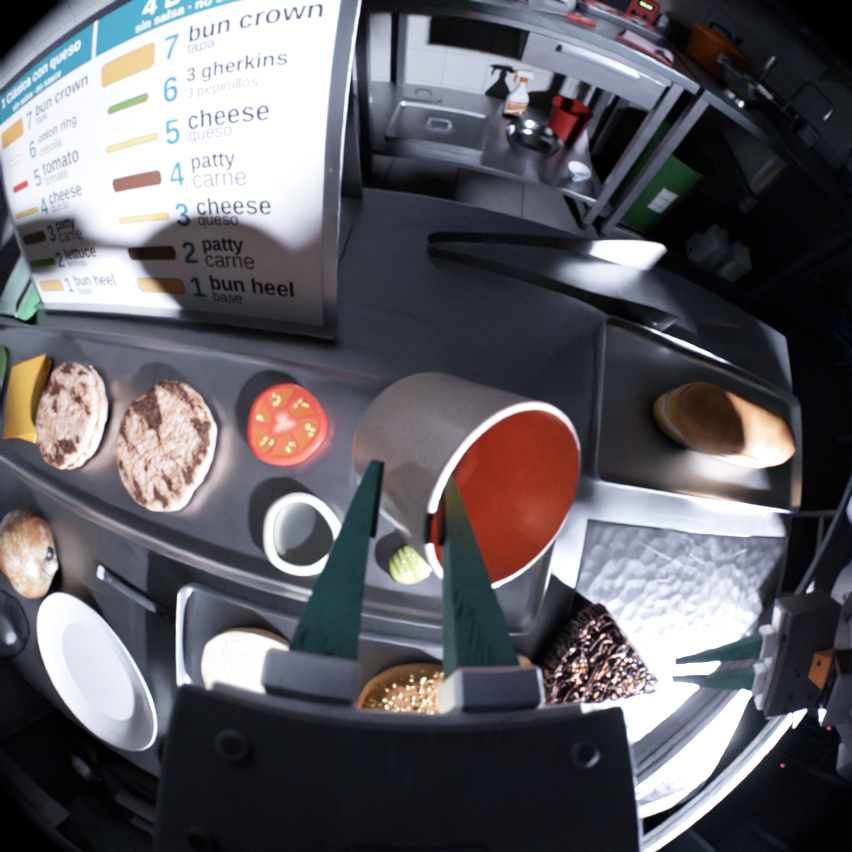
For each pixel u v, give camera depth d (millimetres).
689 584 287
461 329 309
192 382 283
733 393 273
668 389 315
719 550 294
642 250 306
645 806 233
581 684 234
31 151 123
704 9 390
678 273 1416
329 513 268
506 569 158
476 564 108
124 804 528
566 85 1140
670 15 522
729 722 258
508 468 199
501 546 172
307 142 176
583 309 323
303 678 69
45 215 187
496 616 94
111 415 272
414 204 329
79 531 251
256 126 165
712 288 1429
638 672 240
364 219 322
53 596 218
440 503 130
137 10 62
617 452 300
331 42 122
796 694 122
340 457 283
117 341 281
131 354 283
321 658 74
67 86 89
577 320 320
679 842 593
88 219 203
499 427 201
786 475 314
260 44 117
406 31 940
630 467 299
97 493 259
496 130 1236
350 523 113
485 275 320
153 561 257
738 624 282
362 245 317
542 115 1290
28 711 501
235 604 257
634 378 313
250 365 289
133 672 221
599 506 293
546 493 174
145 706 215
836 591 251
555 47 606
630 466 299
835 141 522
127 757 204
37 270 239
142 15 69
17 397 253
